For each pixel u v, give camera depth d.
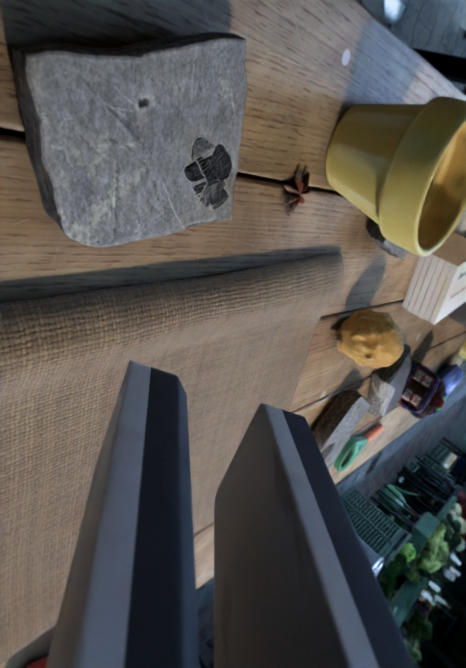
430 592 5.923
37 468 0.287
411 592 5.405
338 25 0.308
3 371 0.219
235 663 0.052
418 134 0.299
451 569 5.796
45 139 0.179
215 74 0.222
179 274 0.308
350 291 0.517
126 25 0.209
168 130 0.218
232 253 0.338
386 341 0.500
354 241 0.469
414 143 0.300
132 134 0.204
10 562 0.308
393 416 0.956
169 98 0.210
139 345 0.281
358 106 0.356
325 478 0.056
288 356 0.467
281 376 0.476
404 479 6.489
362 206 0.357
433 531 5.373
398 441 5.341
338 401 0.635
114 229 0.221
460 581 9.884
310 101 0.323
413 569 5.392
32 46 0.170
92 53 0.178
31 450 0.277
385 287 0.589
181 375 0.351
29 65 0.163
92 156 0.196
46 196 0.197
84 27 0.196
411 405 0.837
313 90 0.320
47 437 0.281
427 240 0.365
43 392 0.260
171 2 0.219
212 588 3.047
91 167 0.198
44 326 0.230
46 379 0.250
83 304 0.247
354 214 0.443
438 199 0.379
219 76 0.224
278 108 0.303
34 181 0.211
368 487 5.296
